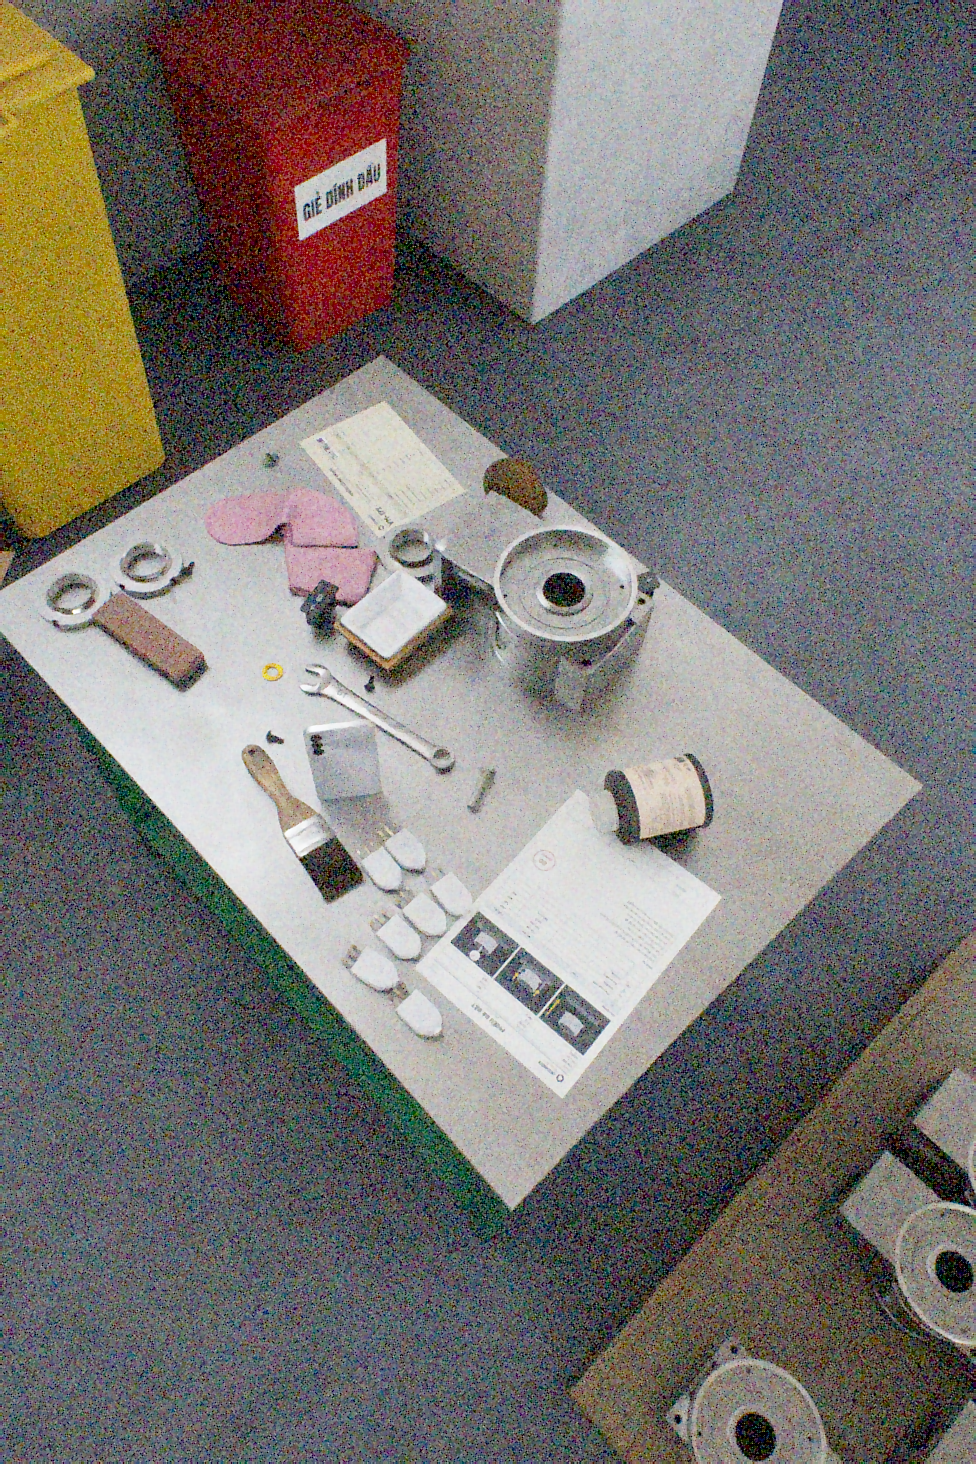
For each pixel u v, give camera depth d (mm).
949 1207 1572
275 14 2352
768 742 1356
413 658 1404
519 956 1215
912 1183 1587
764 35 2713
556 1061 1161
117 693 1369
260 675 1386
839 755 1349
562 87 2321
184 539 1488
